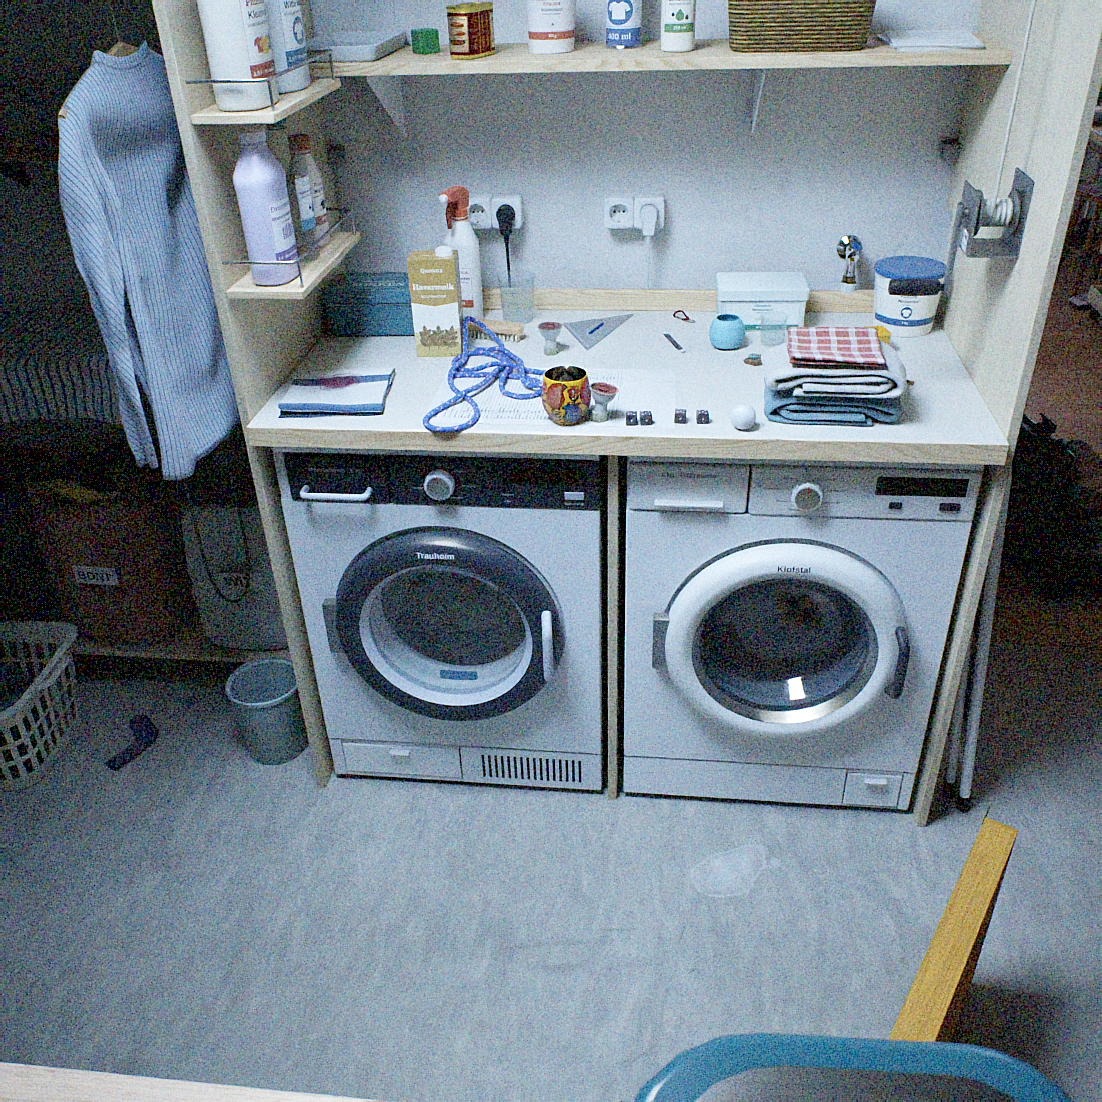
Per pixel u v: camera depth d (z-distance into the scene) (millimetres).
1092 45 1364
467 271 2115
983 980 1837
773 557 1814
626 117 2070
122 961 1927
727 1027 1777
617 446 1721
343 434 1770
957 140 2021
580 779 2217
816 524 1811
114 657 2716
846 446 1672
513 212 2140
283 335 1943
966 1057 394
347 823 2199
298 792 2281
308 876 2082
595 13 1976
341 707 2184
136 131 1557
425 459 1830
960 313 1952
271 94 1531
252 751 2349
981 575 1799
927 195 2083
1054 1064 1703
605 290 2201
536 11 1814
